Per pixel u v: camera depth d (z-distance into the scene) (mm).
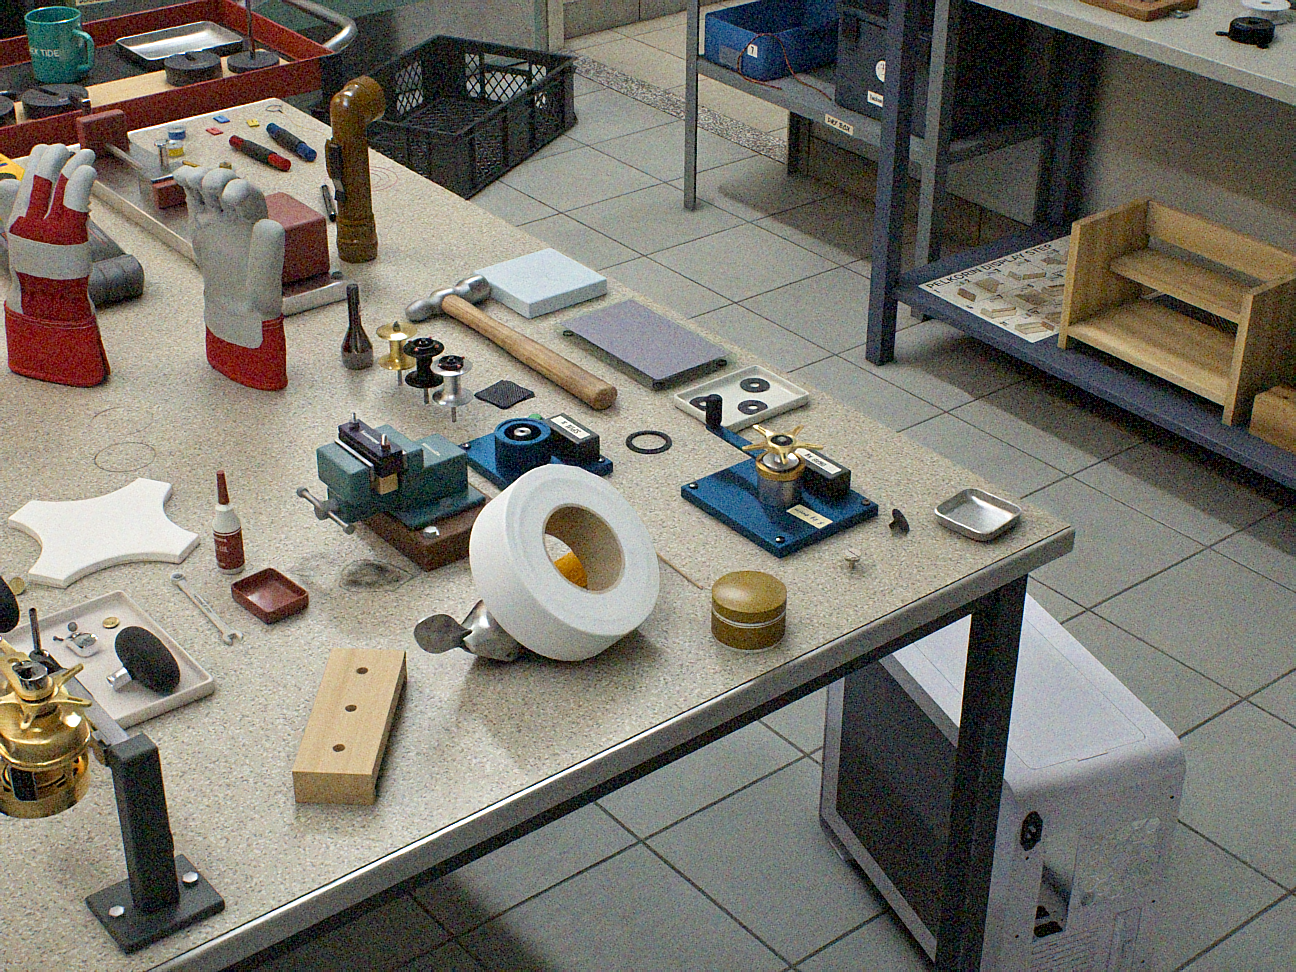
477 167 4770
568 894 2605
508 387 2089
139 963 1367
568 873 2640
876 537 1844
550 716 1608
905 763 2434
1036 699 2328
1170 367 3448
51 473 1935
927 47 3877
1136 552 3327
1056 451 3618
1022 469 3562
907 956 2511
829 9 4464
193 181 1972
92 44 2885
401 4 5106
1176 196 3918
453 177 4559
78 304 2043
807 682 1751
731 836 2705
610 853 2674
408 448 1778
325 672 1606
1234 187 3804
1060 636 2439
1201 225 3511
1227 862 2666
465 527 1798
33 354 2085
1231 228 3481
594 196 4635
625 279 4243
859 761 2558
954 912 2089
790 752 2863
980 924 2104
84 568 1777
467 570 1792
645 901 2595
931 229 3976
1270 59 3019
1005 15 3980
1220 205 3842
